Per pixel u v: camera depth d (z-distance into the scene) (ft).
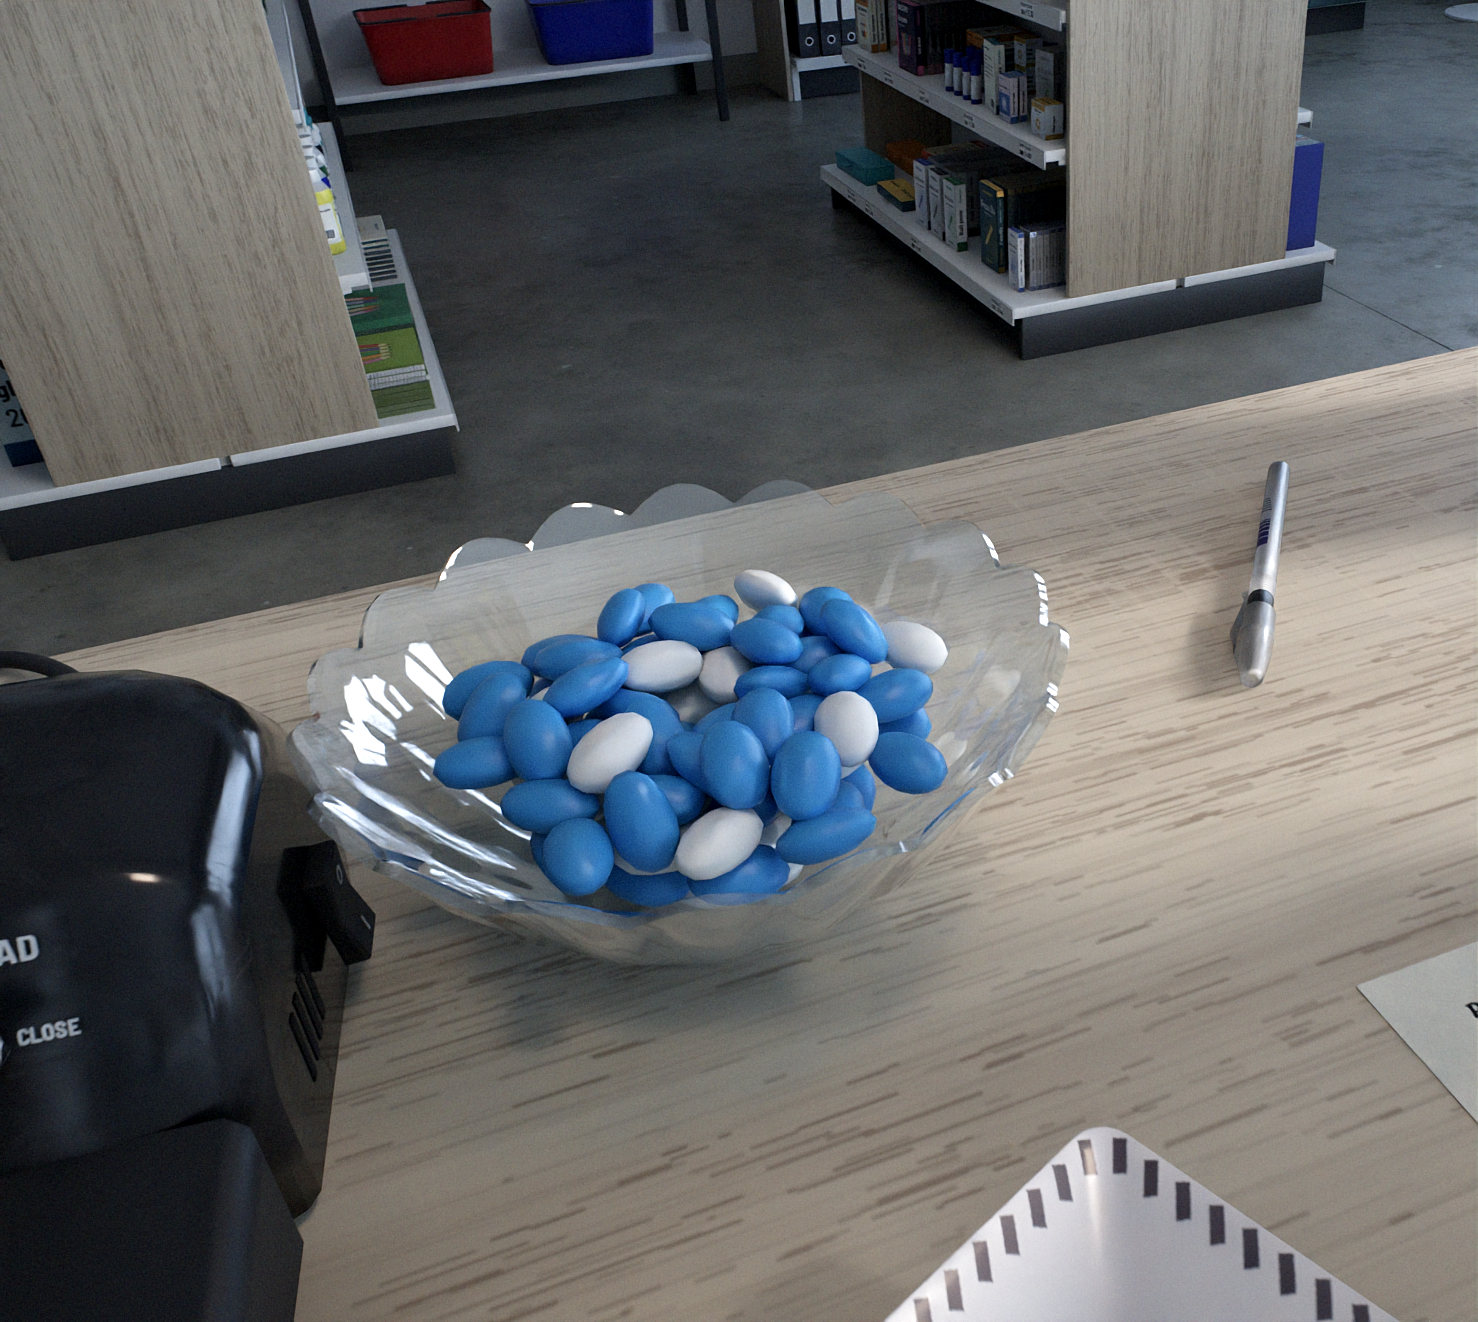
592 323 11.288
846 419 9.594
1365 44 18.708
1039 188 10.484
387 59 15.277
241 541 8.491
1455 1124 1.011
